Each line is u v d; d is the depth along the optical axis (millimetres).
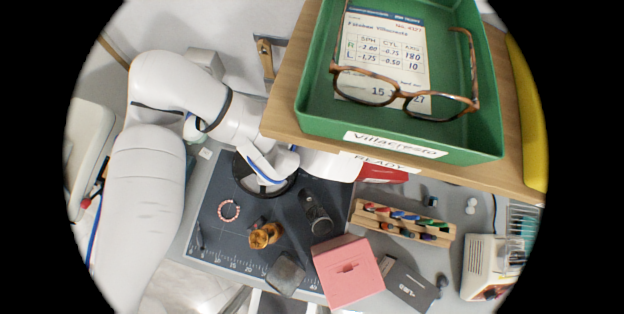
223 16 401
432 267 619
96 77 516
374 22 248
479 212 665
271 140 283
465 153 165
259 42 422
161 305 1318
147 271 152
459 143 208
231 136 263
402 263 545
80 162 320
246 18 397
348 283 449
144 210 152
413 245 637
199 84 223
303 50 239
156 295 1335
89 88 502
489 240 524
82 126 339
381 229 610
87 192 339
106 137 358
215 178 681
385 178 604
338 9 253
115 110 623
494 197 673
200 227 640
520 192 199
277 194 606
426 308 513
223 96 244
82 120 342
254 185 616
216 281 1379
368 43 238
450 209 667
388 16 252
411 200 674
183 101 208
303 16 254
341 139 203
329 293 443
